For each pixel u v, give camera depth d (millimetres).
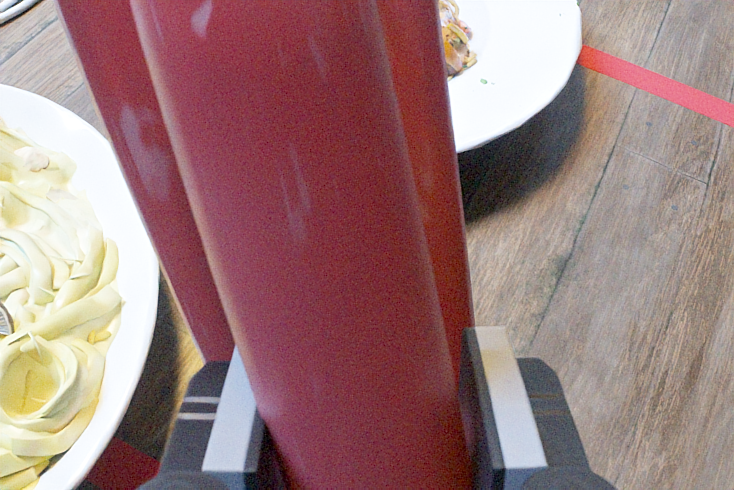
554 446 103
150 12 80
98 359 287
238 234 89
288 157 85
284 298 91
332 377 96
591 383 331
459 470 108
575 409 324
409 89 133
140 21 82
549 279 363
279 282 90
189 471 92
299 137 84
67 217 319
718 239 384
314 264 90
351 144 86
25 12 461
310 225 88
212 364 123
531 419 102
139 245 315
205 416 111
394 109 90
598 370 335
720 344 347
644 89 449
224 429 101
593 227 383
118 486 292
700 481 306
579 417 322
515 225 381
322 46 81
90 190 341
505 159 407
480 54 414
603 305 356
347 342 94
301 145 84
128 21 121
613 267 369
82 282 301
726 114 442
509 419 102
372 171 88
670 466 310
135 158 130
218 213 88
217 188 87
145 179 131
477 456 108
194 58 80
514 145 414
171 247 136
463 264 147
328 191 87
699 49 479
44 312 292
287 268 90
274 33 80
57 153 352
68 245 314
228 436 100
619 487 303
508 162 406
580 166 408
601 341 344
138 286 305
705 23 497
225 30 79
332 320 93
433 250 144
